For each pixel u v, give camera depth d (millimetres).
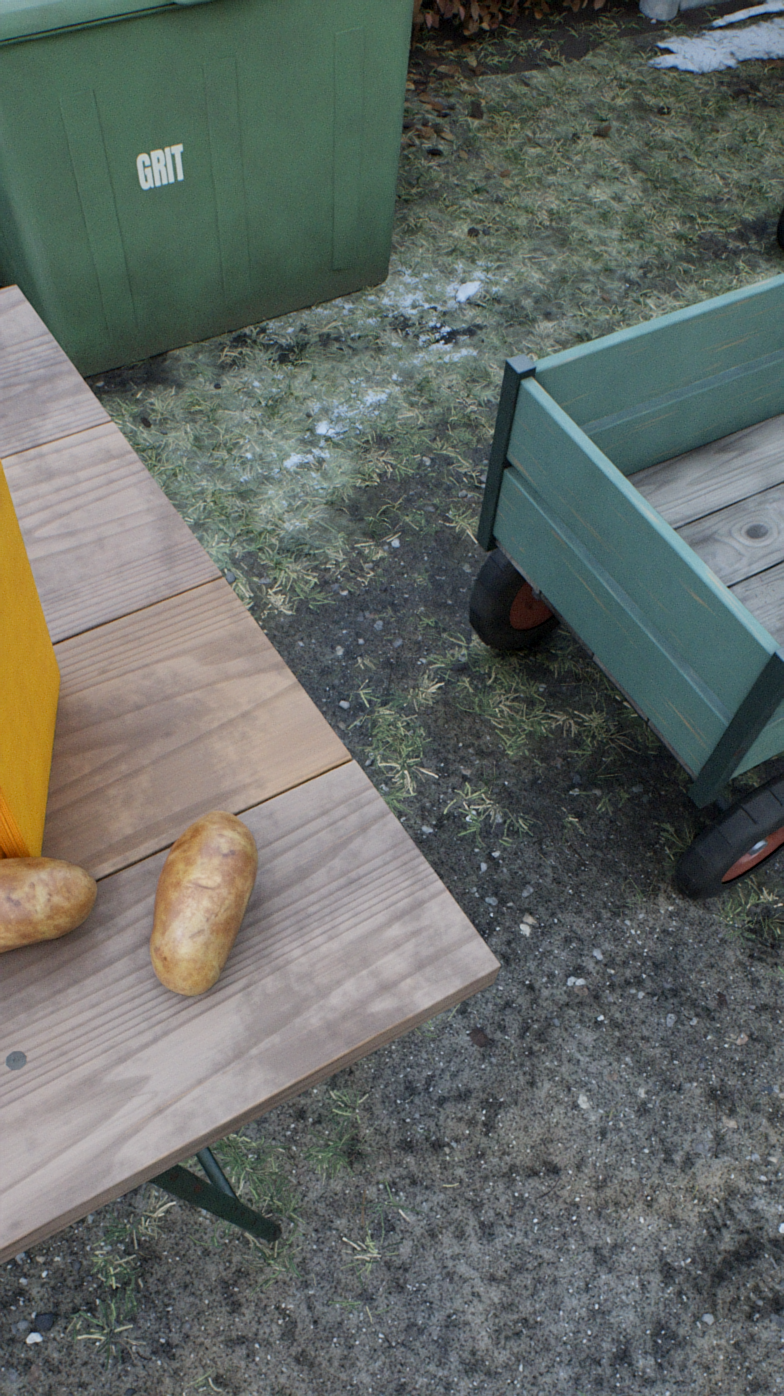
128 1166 471
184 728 568
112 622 593
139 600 601
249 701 579
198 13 1358
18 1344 1131
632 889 1434
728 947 1413
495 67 2233
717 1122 1311
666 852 1464
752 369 1261
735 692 998
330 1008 511
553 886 1424
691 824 1487
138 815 544
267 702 580
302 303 1842
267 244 1704
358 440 1735
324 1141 1254
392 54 1548
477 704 1536
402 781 1469
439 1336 1177
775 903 1448
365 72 1549
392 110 1624
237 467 1684
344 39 1487
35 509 621
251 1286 1180
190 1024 501
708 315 1125
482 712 1531
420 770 1479
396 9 1494
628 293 1963
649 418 1226
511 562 1253
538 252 1987
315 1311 1175
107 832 538
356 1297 1186
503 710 1536
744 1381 1188
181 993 491
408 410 1776
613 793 1495
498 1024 1336
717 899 1441
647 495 1298
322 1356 1157
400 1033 531
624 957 1391
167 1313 1159
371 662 1549
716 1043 1354
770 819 1219
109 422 659
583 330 1906
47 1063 487
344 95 1558
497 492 1179
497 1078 1307
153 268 1630
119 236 1553
